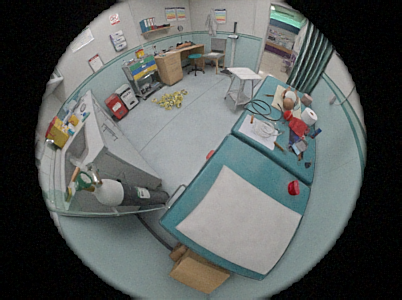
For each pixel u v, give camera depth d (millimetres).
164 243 767
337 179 204
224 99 1749
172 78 1946
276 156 489
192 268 363
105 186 323
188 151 1309
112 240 361
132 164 590
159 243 722
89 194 334
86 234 217
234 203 318
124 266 234
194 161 1243
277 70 2687
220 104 1687
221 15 1126
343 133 226
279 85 829
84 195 301
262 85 833
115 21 505
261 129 567
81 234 183
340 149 237
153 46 1498
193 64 2635
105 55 887
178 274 332
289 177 421
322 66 419
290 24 1736
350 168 133
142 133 1506
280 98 710
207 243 266
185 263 384
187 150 1317
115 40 799
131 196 465
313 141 502
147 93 1847
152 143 1403
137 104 1913
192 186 451
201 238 275
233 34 1469
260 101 698
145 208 990
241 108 1623
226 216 299
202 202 366
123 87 1493
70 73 502
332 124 349
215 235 271
